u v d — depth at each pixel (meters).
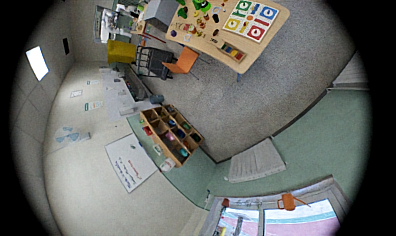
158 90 2.208
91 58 1.549
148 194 0.751
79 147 0.518
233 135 1.337
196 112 1.667
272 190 0.368
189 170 1.347
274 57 0.547
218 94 1.252
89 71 1.319
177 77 1.621
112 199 0.459
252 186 0.583
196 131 1.748
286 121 0.704
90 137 0.701
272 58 0.570
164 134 1.373
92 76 1.317
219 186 1.006
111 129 1.028
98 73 1.522
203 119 1.624
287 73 0.519
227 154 1.553
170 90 1.898
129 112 1.455
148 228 0.419
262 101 0.868
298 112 0.555
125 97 1.676
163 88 2.035
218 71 1.098
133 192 0.668
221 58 0.490
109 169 0.671
